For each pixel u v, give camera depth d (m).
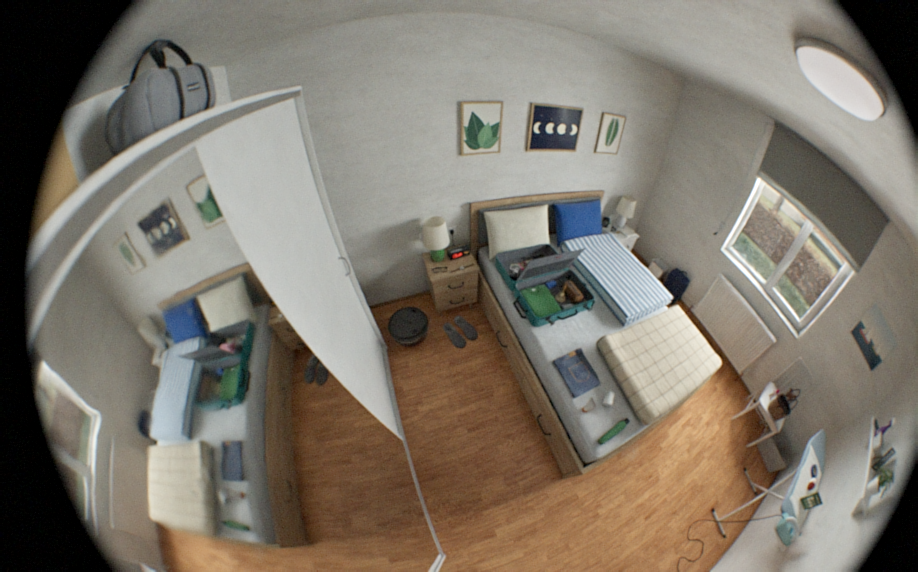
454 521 1.380
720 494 1.270
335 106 1.203
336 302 1.187
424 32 1.046
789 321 1.423
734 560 0.671
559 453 1.573
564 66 1.454
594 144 2.082
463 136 1.682
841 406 0.652
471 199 2.129
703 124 1.739
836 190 0.608
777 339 1.522
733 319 1.983
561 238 2.427
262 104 0.439
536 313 1.840
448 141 1.691
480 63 1.316
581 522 1.355
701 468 1.485
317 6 0.472
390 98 1.315
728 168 1.686
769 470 1.227
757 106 0.977
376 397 1.466
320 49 0.881
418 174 1.800
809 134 0.584
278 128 0.628
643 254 3.256
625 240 2.695
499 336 2.281
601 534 1.272
